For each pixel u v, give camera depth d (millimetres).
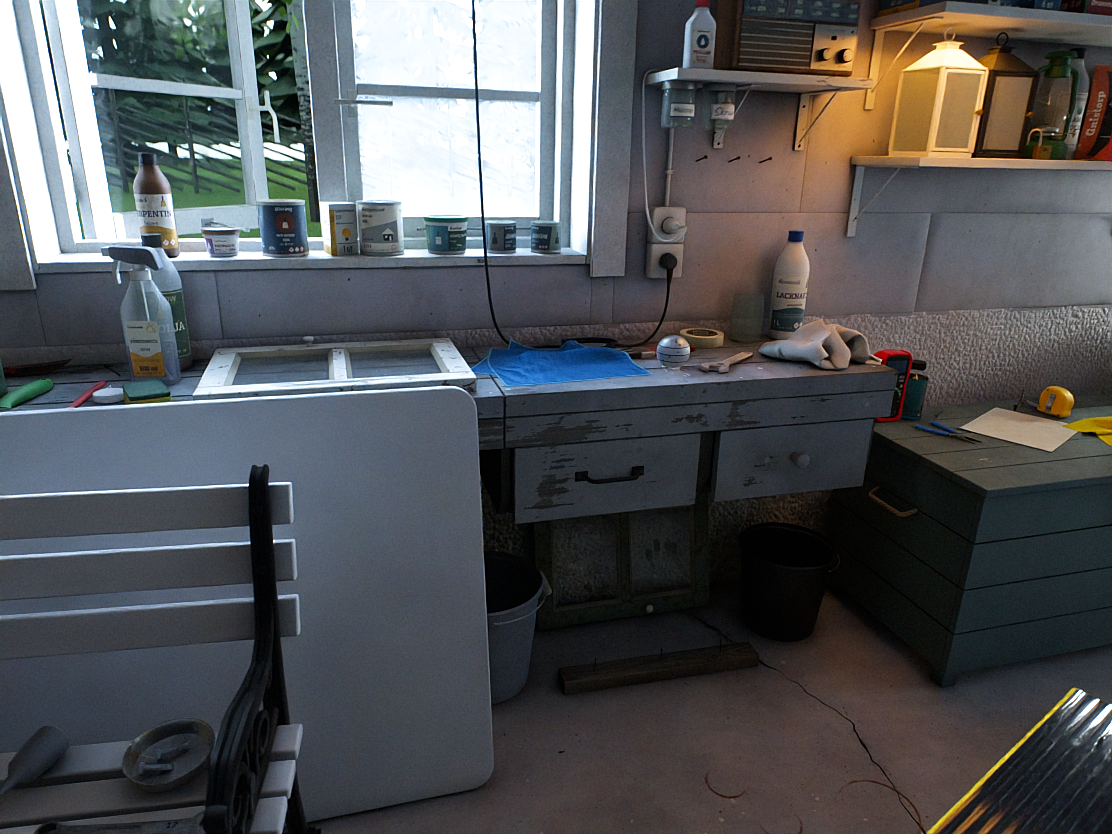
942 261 2095
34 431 1199
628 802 1480
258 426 1289
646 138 1760
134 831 920
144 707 1302
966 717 1729
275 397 1306
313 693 1378
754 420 1618
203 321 1625
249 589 1322
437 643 1429
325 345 1658
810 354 1666
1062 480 1664
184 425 1257
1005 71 1752
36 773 989
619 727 1675
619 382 1542
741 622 2064
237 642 1329
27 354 1554
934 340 2177
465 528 1413
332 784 1412
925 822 1451
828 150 1894
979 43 1913
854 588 2088
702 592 2116
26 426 1195
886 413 1710
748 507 2188
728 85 1617
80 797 980
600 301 1859
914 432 1940
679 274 1856
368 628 1389
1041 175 2093
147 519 1056
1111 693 1819
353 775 1420
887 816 1462
